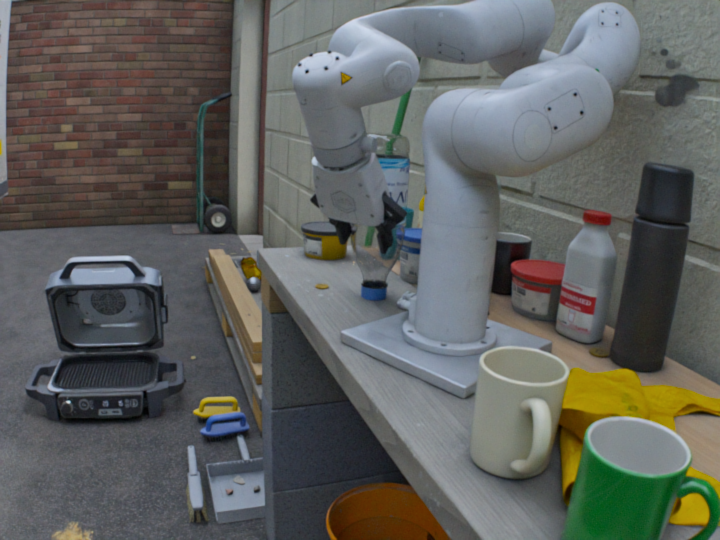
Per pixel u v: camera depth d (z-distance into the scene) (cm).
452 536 44.9
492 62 84.0
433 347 69.8
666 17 72.7
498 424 46.7
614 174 87.1
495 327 79.5
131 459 166.7
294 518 129.7
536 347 73.0
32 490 143.6
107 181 473.7
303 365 120.0
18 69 418.7
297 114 272.4
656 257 65.9
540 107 57.7
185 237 455.4
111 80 451.5
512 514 43.1
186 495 152.5
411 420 57.3
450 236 67.3
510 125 56.8
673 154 75.2
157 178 489.0
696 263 72.5
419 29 75.8
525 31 74.1
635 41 70.8
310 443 125.5
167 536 135.6
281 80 302.4
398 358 68.4
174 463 167.3
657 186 64.5
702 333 71.8
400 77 67.1
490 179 69.0
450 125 63.4
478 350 69.9
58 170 455.4
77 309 213.5
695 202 72.2
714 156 68.3
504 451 47.0
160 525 139.4
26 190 449.0
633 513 33.2
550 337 80.9
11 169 439.3
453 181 66.8
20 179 444.7
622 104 83.9
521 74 67.7
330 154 72.6
